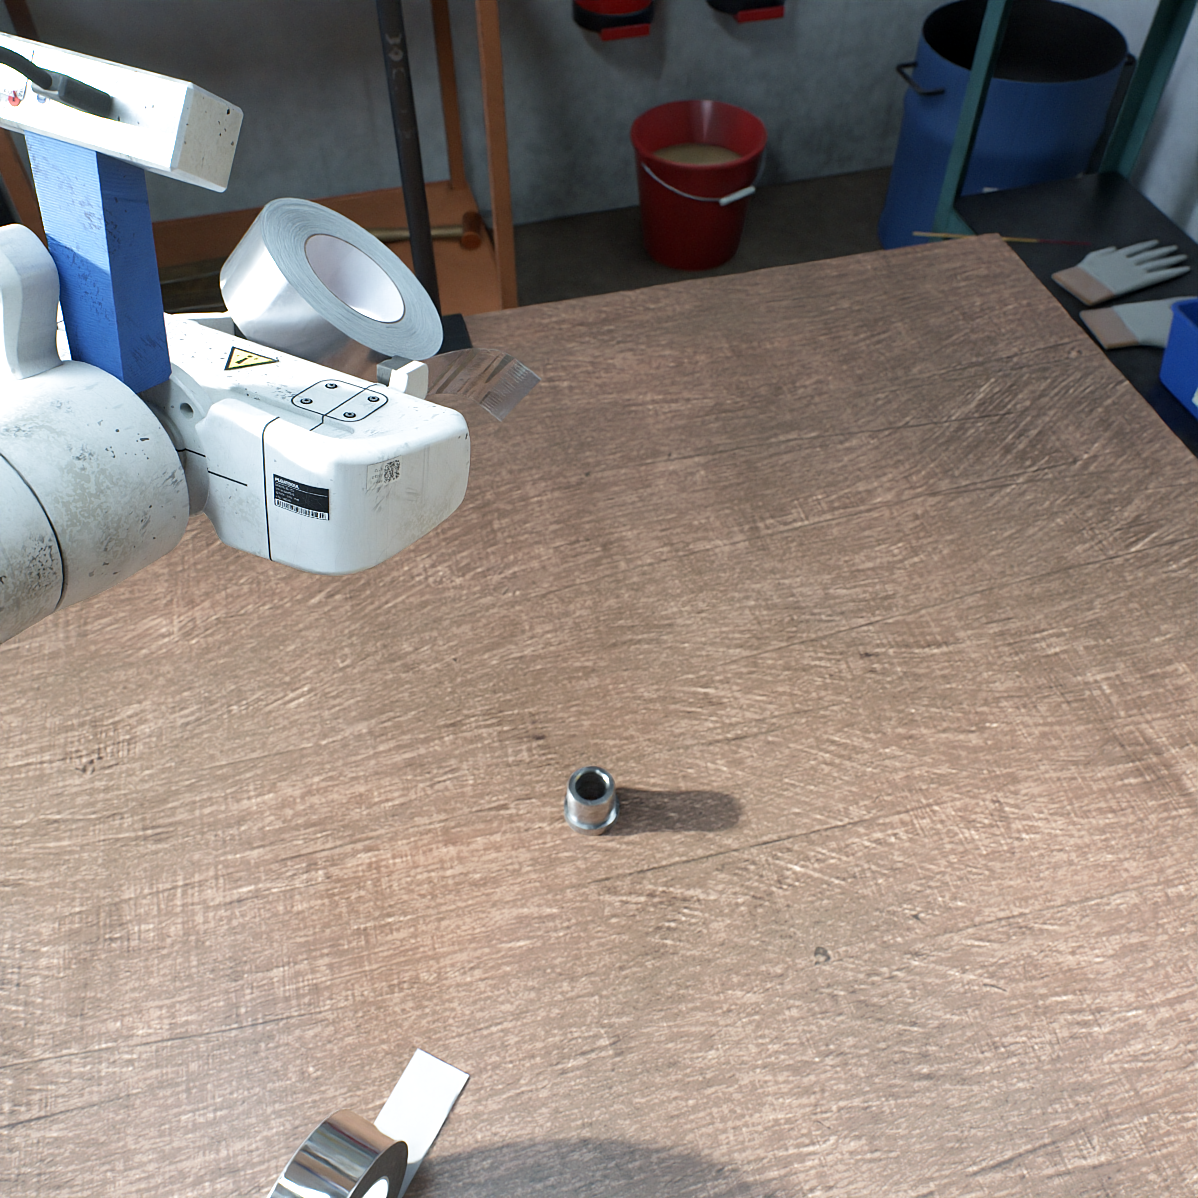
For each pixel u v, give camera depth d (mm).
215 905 678
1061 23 2251
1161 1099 605
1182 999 639
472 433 949
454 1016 634
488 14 1599
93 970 652
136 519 371
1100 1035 626
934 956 655
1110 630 810
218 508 409
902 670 788
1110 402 971
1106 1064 617
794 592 834
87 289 367
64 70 334
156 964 654
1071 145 2117
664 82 2345
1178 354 1608
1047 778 732
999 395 977
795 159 2564
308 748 749
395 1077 613
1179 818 713
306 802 722
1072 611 822
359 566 405
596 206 2514
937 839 704
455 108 2162
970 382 989
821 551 861
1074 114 2067
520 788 728
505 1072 615
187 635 811
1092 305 1786
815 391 982
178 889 684
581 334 1036
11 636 355
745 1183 579
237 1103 605
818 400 974
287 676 787
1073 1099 605
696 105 2342
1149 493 899
